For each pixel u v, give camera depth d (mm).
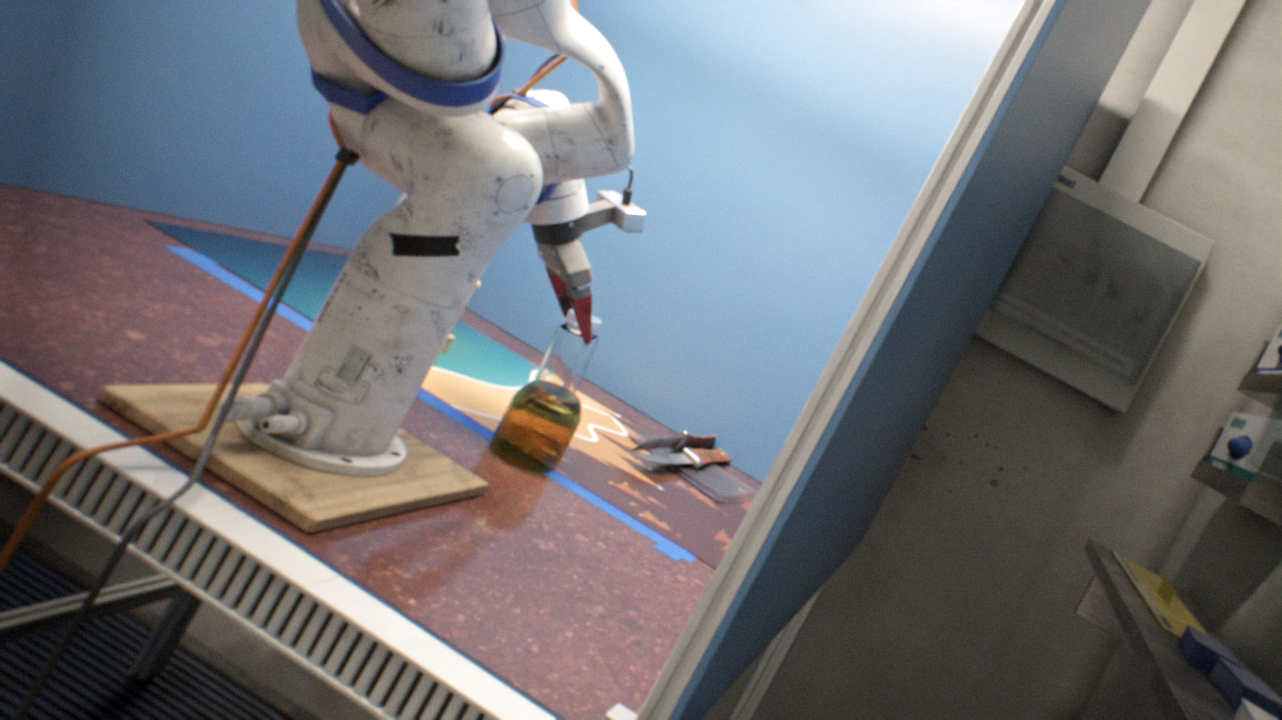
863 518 1126
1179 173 1535
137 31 981
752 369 1366
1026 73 550
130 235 980
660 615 758
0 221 850
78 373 658
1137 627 855
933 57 1367
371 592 581
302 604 554
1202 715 657
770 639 814
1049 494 1522
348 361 673
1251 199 1517
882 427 792
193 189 1124
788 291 1368
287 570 561
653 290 1398
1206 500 1426
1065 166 1488
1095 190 1475
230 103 1112
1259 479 1018
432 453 802
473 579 658
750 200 1389
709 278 1387
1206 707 687
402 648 545
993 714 1507
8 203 901
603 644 665
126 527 578
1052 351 1465
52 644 1428
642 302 1399
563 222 930
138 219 1043
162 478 589
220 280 985
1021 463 1531
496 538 738
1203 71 1498
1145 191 1539
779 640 1287
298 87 1185
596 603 720
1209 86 1539
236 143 1145
